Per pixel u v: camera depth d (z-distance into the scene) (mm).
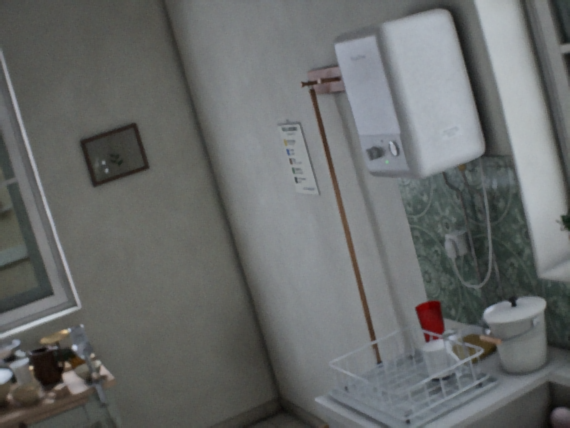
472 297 2782
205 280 4652
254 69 3724
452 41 2356
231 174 4392
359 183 3227
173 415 4615
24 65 4195
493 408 2192
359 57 2393
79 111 4326
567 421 2151
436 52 2336
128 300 4484
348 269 3550
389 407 2390
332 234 3576
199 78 4354
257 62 3673
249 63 3750
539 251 2425
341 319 3774
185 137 4564
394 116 2337
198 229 4621
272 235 4168
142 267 4506
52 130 4274
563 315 2380
